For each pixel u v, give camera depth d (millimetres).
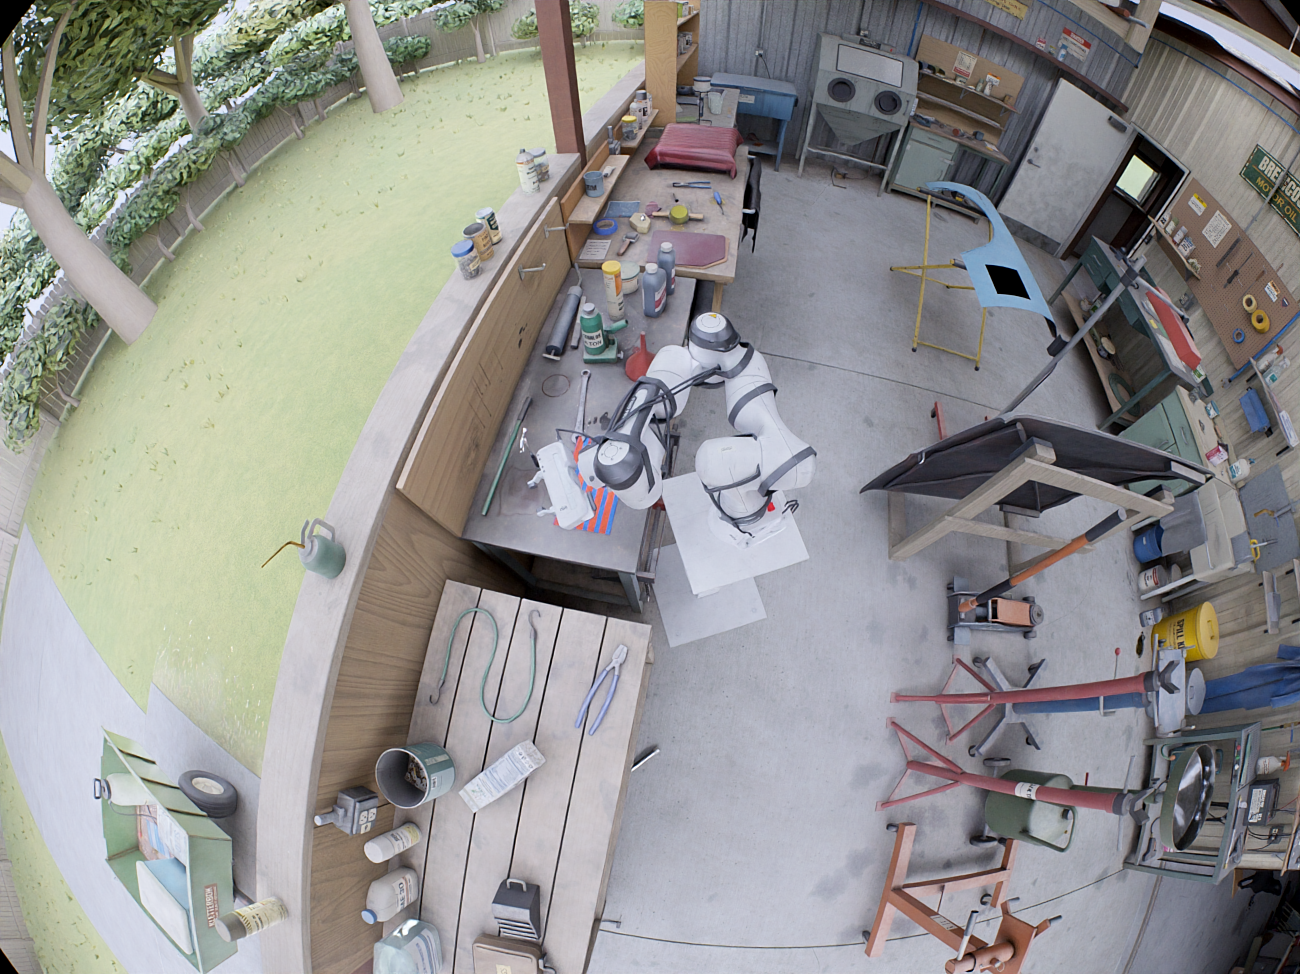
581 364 1476
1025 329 2810
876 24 2195
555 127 1408
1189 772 583
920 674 1832
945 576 2023
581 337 1527
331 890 615
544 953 754
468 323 1113
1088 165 2224
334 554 794
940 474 1831
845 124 2962
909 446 2329
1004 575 2009
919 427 2382
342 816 683
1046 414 2455
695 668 1887
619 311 1521
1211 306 1344
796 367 2544
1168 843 458
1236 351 1174
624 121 1749
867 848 1505
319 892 573
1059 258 3419
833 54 2351
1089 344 2519
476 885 835
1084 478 1044
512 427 1378
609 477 821
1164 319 962
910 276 2968
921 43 2175
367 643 879
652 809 1634
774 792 1652
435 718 1025
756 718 1791
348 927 628
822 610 1978
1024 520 2135
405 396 1001
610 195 1960
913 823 1439
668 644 1931
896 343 2651
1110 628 1823
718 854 1540
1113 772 1443
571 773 980
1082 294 3161
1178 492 1612
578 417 1377
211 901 751
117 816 760
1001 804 1332
